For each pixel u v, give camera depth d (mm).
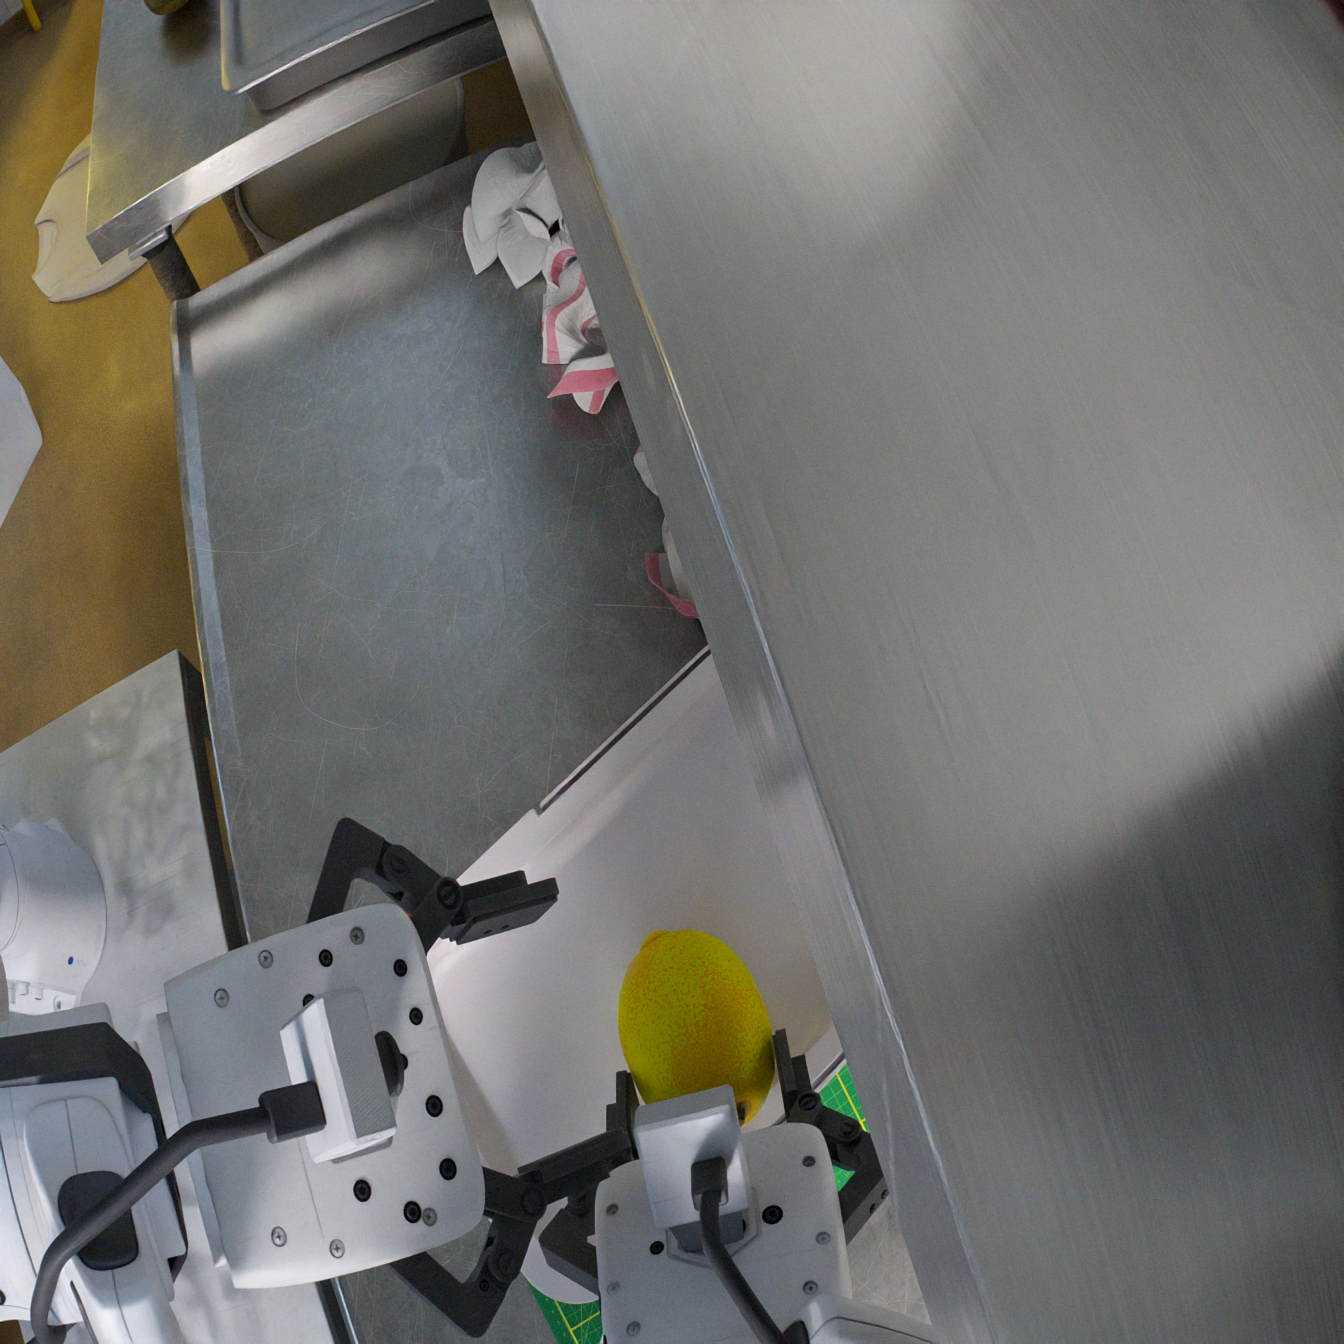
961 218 106
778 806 109
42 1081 232
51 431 2046
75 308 2154
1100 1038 81
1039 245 106
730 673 115
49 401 2073
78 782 942
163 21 1024
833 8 117
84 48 2493
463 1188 303
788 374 100
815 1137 376
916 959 84
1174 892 85
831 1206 347
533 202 1002
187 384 1010
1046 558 94
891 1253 771
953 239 106
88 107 2394
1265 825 87
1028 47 116
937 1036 82
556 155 133
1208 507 96
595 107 111
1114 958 83
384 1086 252
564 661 921
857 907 85
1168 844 86
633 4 117
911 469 97
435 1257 768
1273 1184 76
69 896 845
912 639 92
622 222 106
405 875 356
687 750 551
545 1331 751
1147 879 85
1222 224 108
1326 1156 76
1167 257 106
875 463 97
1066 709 90
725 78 112
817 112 111
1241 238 108
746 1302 258
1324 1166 76
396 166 1376
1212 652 92
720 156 109
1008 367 101
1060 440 98
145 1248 209
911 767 89
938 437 98
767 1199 354
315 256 1060
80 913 859
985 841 87
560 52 114
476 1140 479
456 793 885
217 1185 263
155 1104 264
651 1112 326
